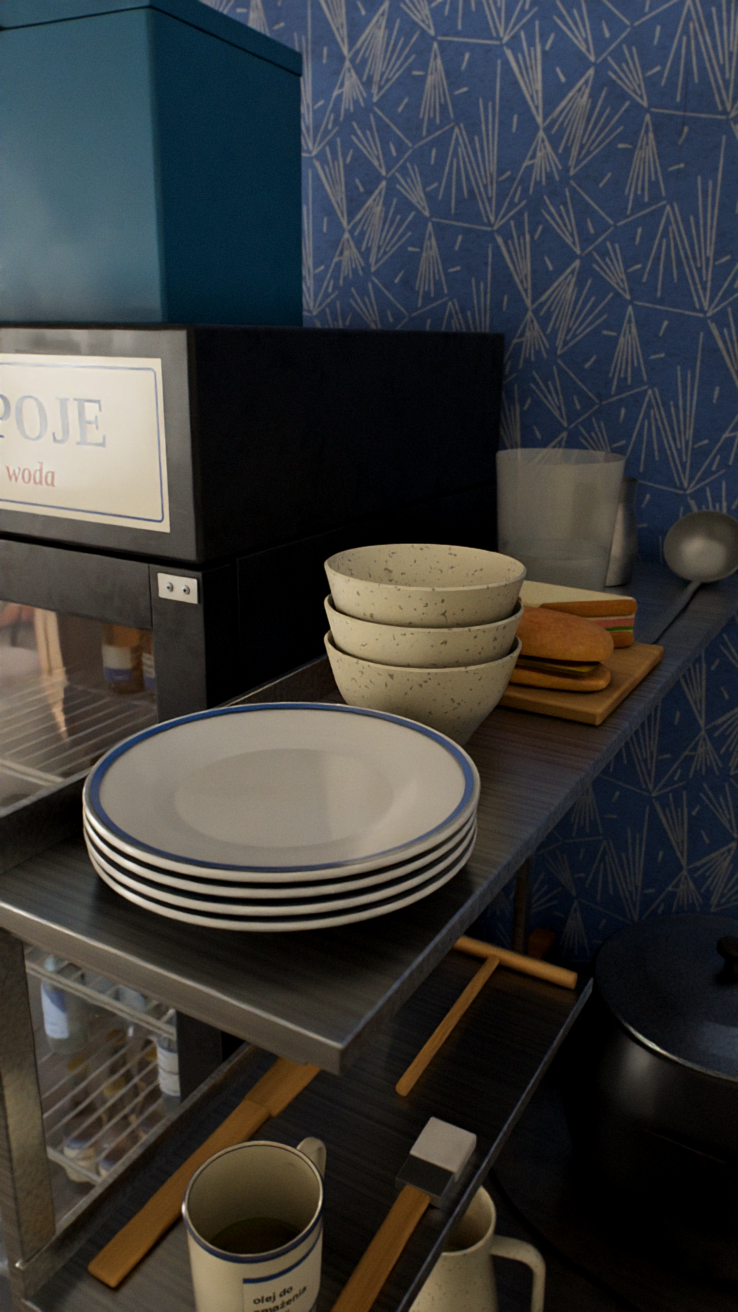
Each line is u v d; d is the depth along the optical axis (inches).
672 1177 37.32
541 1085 49.99
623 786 50.70
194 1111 25.81
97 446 30.31
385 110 47.58
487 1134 26.01
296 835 17.64
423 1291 33.37
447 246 47.81
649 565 44.98
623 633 31.05
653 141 41.96
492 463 47.41
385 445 38.00
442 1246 23.14
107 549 31.37
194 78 33.65
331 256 51.12
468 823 17.89
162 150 32.74
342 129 48.96
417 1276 22.06
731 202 41.07
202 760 20.54
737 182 40.77
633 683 28.67
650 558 46.82
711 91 40.37
